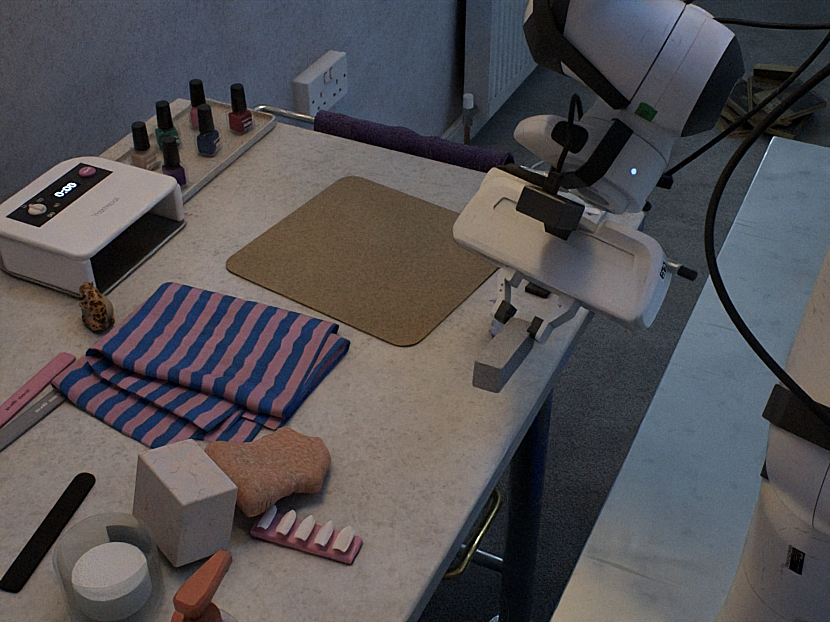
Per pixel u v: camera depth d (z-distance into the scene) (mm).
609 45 893
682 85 890
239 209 1317
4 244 1186
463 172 1381
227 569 770
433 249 1248
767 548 765
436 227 1282
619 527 1024
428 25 2545
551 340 1128
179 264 1231
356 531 934
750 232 1397
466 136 2780
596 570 985
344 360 1105
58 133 1520
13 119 1436
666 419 1135
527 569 1615
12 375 1088
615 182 970
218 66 1825
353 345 1123
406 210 1310
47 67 1466
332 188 1348
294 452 968
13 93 1423
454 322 1151
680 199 2740
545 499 1977
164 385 1057
